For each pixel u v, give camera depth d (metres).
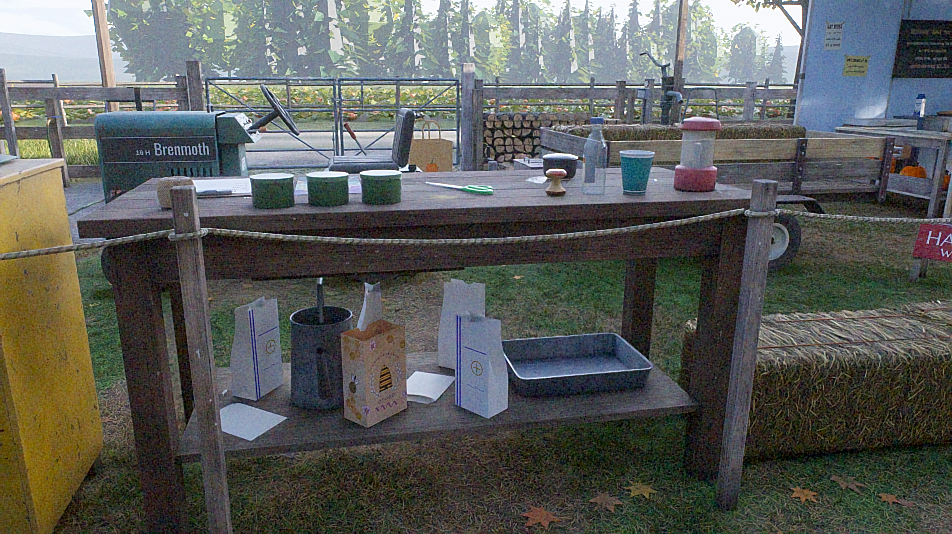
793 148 4.160
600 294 3.749
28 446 1.584
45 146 10.193
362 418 1.830
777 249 4.187
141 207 1.592
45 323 1.710
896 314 2.442
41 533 1.628
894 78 7.400
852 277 4.097
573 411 1.922
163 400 1.622
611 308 3.519
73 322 1.891
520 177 2.117
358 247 1.625
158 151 3.728
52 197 1.793
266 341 1.993
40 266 1.698
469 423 1.852
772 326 2.320
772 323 2.345
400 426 1.834
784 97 9.131
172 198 1.361
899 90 7.452
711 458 2.007
